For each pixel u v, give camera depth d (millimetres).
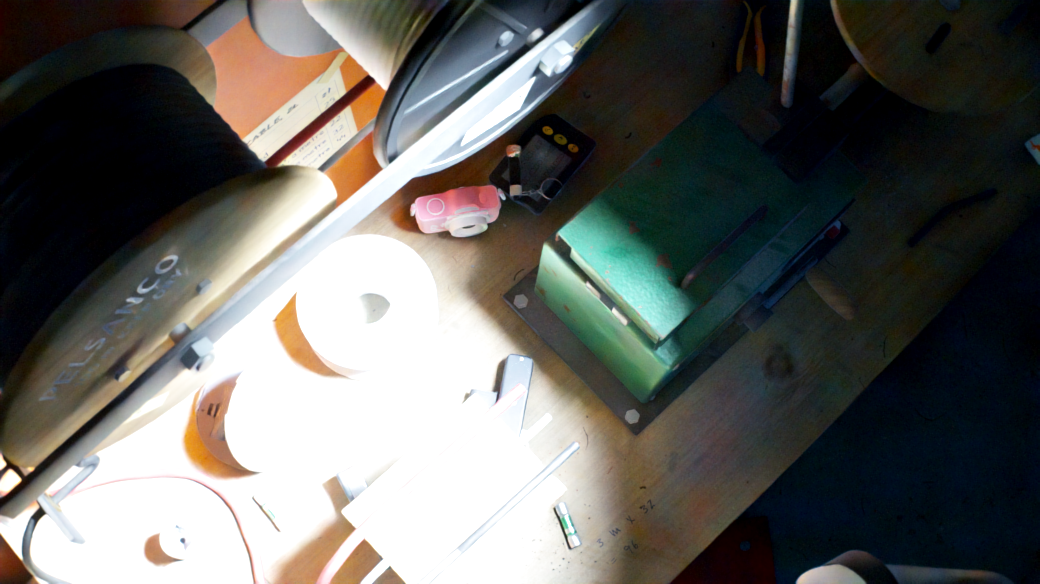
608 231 1252
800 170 1280
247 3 893
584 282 1294
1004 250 2393
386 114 842
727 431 1459
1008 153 1575
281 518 1399
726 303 1293
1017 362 2331
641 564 1413
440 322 1481
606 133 1555
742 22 1586
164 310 809
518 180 1487
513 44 908
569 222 1253
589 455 1445
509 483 1231
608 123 1559
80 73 782
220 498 1414
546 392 1464
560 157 1514
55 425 815
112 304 738
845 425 2284
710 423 1461
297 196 830
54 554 1386
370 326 1406
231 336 949
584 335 1438
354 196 864
